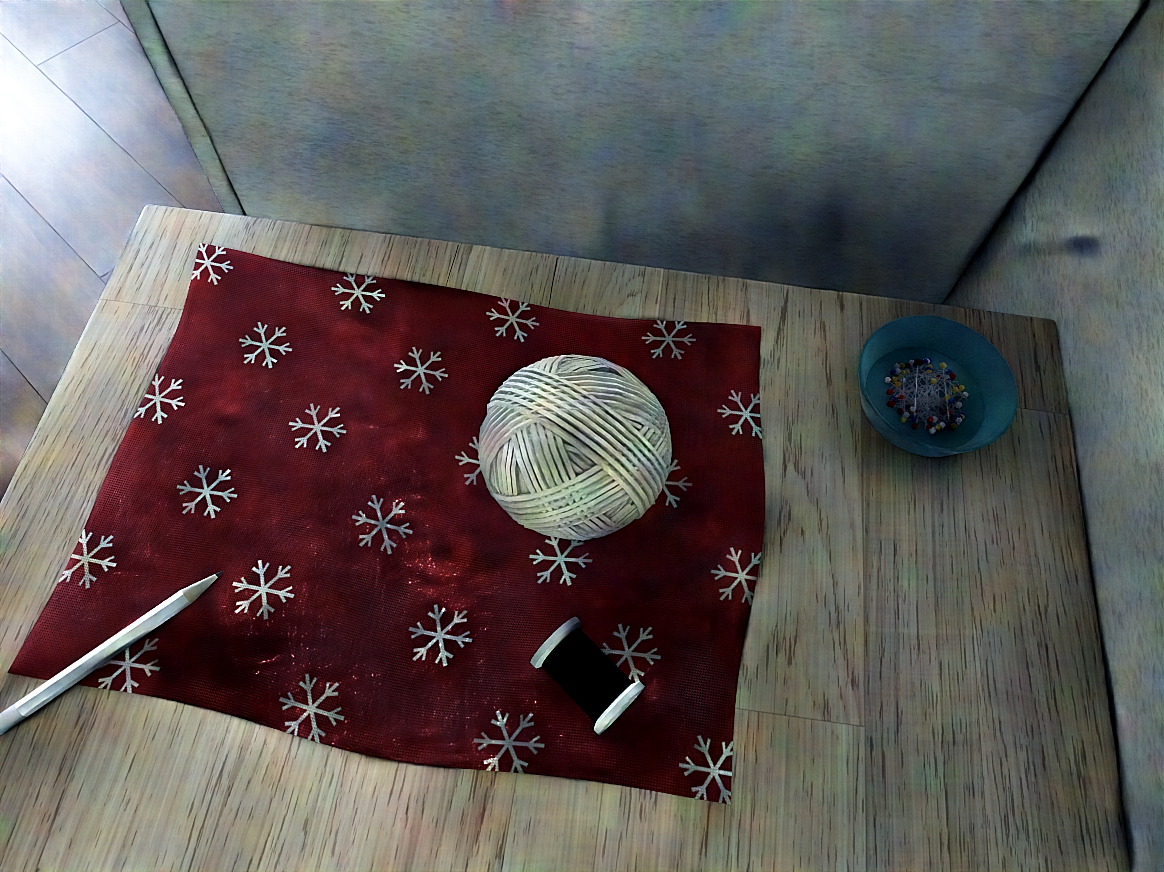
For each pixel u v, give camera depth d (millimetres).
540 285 493
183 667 388
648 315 485
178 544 415
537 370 385
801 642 402
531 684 389
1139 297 418
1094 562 427
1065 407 465
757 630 404
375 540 419
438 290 489
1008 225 581
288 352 467
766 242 646
